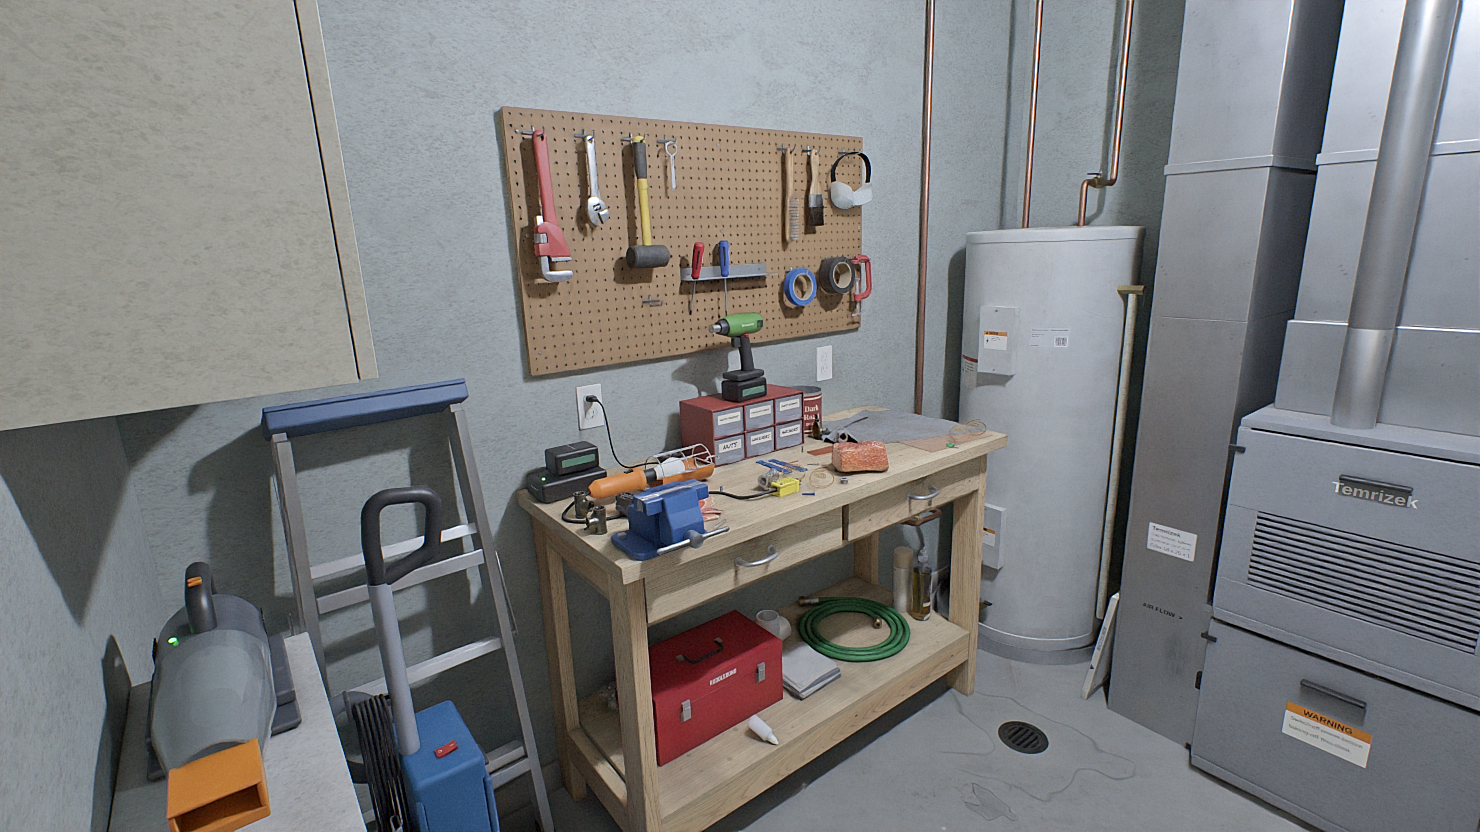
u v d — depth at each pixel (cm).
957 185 258.9
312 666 91.7
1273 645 171.7
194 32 60.3
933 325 264.6
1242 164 166.5
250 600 141.9
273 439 131.3
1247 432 168.2
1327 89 178.5
